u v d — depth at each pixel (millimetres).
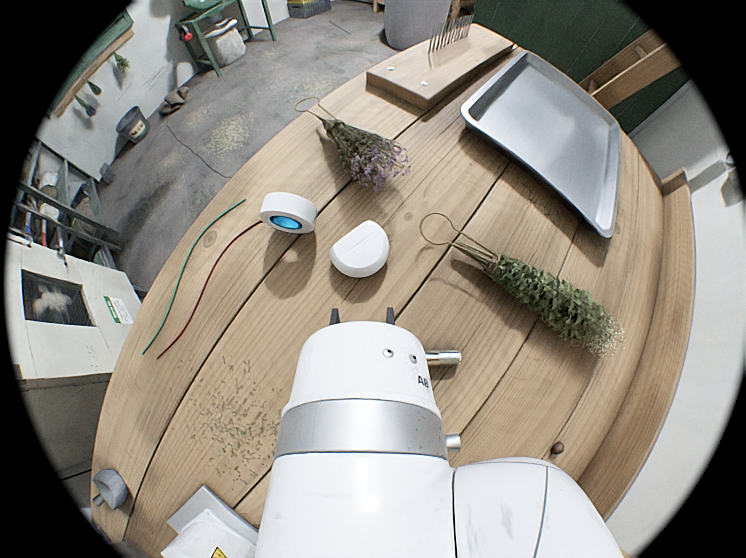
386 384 102
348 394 84
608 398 236
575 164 292
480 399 234
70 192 900
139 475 185
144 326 229
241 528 182
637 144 504
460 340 244
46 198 405
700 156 176
